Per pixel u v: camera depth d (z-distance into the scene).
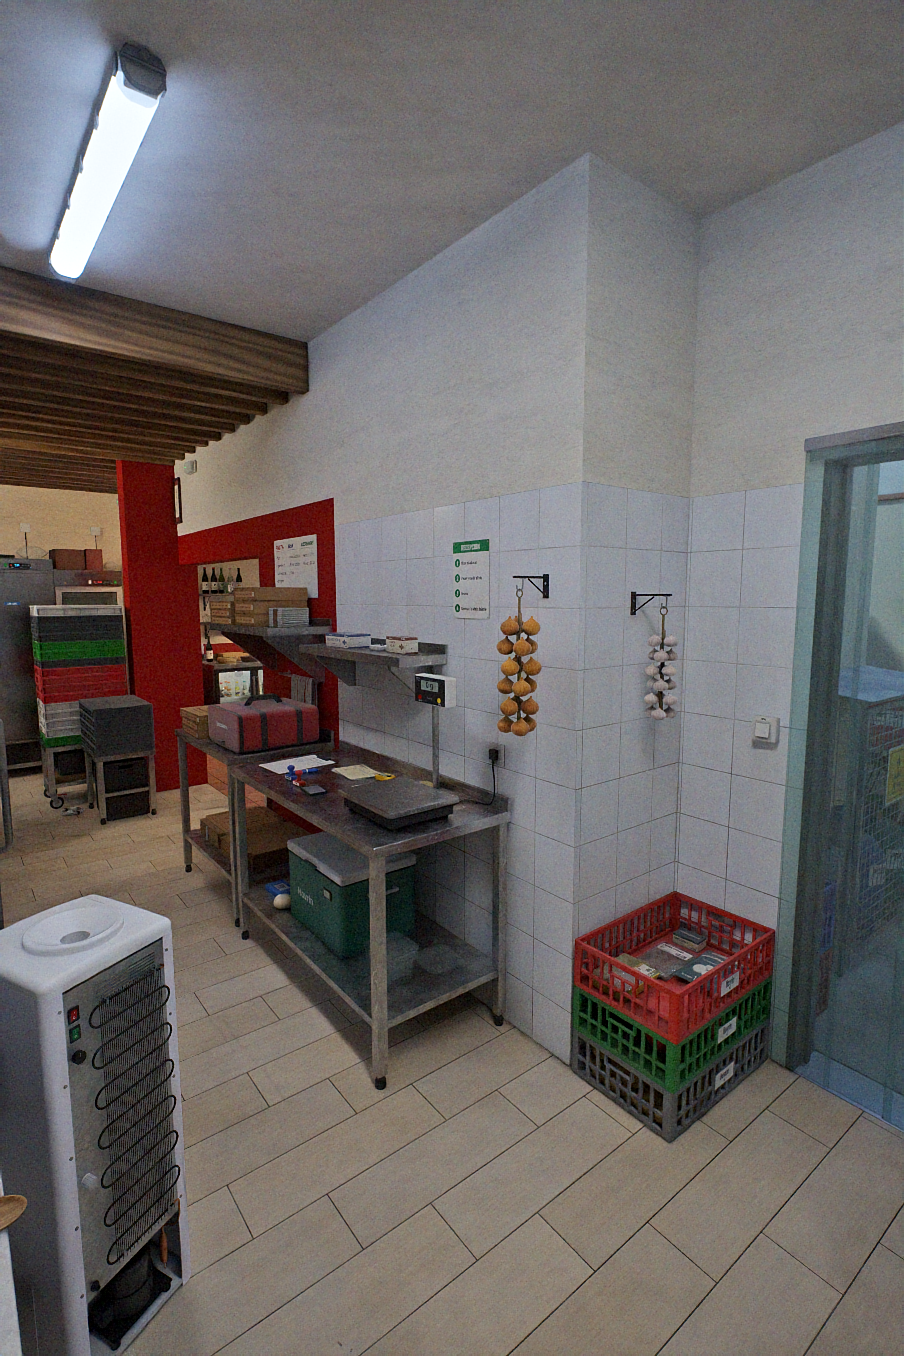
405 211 2.280
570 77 1.692
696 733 2.507
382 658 2.664
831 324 2.033
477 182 2.121
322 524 3.487
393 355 2.856
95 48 1.598
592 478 2.119
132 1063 1.432
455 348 2.527
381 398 2.955
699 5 1.486
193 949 3.118
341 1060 2.371
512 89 1.732
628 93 1.747
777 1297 1.567
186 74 1.679
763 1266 1.640
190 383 3.367
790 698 2.218
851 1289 1.585
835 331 2.026
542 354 2.181
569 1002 2.312
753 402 2.241
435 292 2.597
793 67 1.662
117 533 7.091
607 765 2.306
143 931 1.450
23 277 2.693
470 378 2.472
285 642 3.446
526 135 1.905
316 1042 2.467
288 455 3.746
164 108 1.796
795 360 2.124
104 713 4.734
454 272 2.498
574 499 2.121
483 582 2.496
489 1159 1.953
